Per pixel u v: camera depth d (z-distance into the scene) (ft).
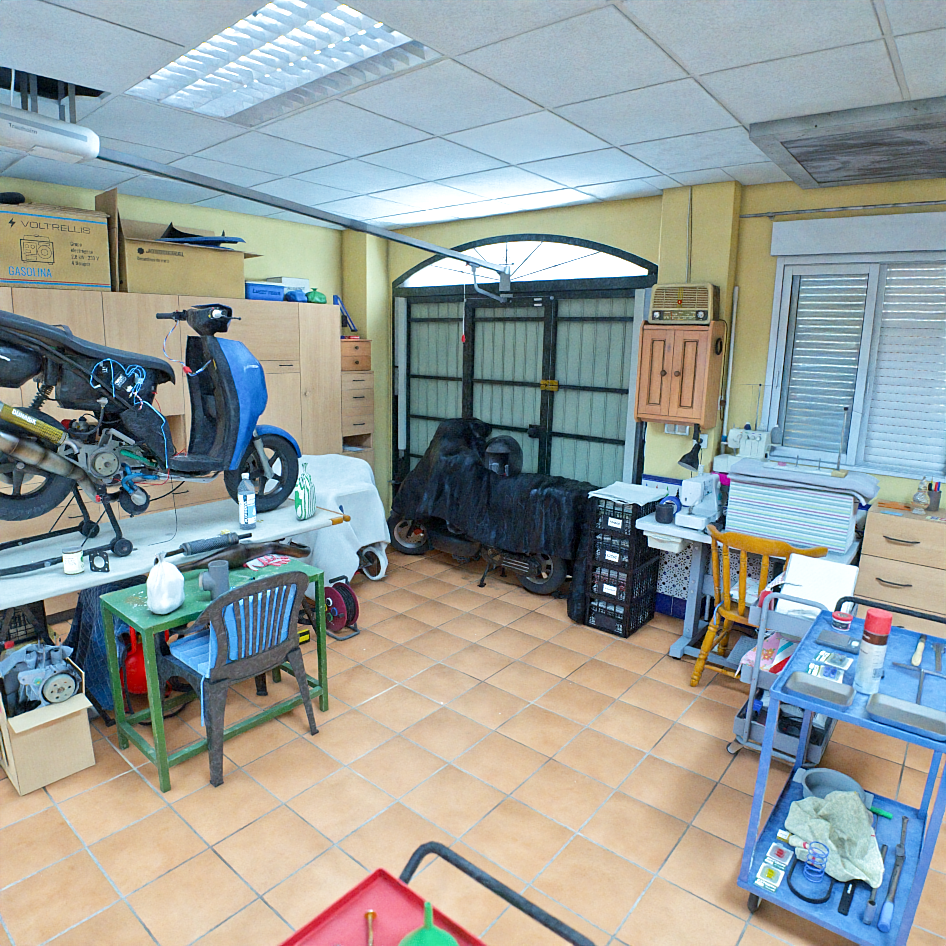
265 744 8.823
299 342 15.681
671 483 12.985
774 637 8.748
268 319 14.903
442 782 8.152
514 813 7.614
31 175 11.433
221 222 15.022
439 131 9.157
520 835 7.255
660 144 9.438
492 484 14.035
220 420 10.739
